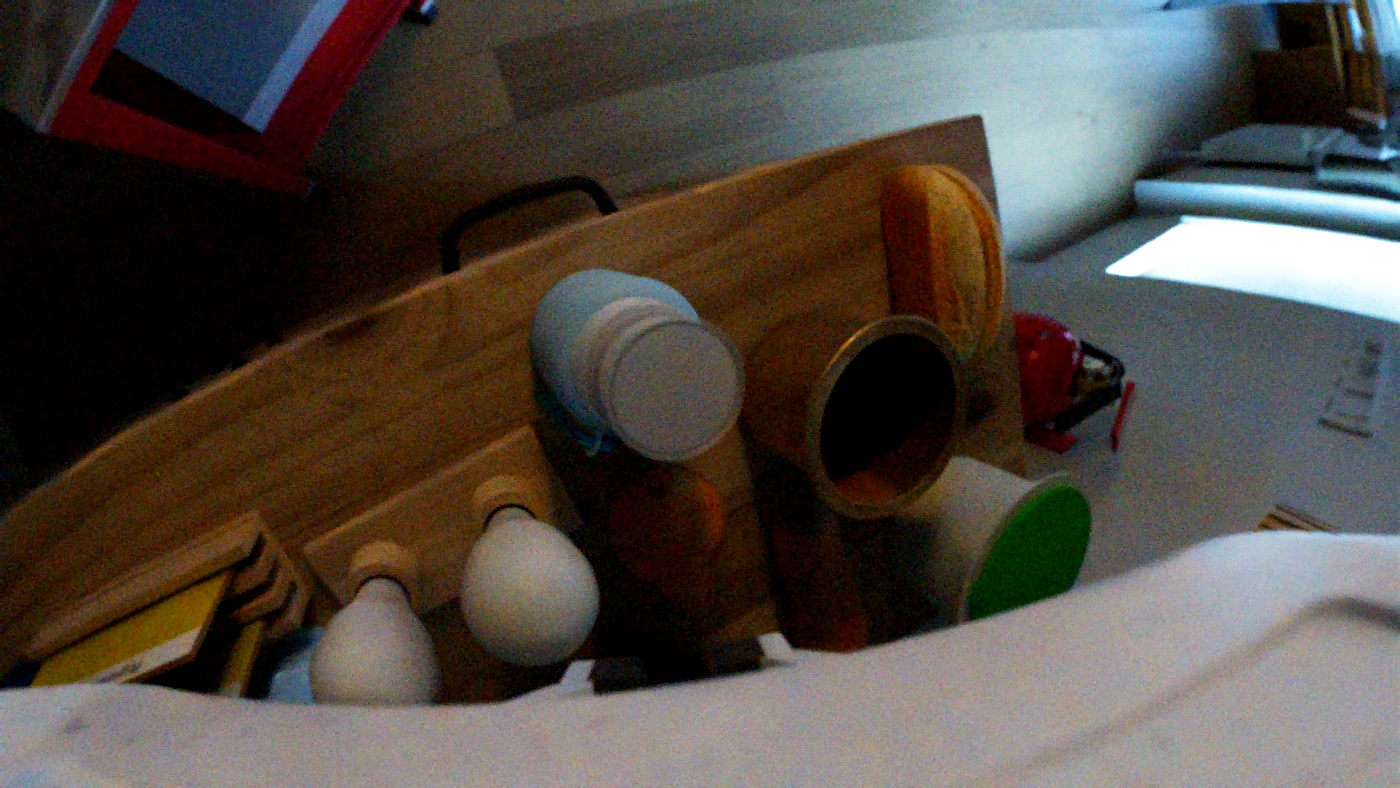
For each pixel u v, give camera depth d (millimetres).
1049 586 410
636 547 303
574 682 98
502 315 300
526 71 1028
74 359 714
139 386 803
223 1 525
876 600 480
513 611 204
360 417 277
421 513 290
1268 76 2477
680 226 333
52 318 670
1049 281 1251
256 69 581
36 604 182
